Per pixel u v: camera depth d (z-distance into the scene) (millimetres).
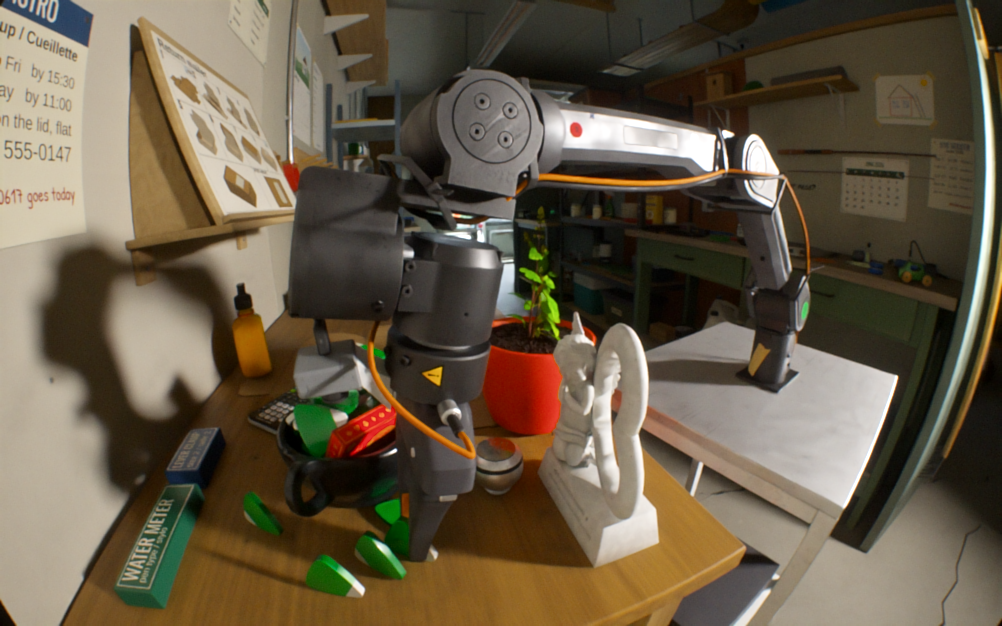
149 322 376
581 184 206
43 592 97
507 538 298
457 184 169
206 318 552
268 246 931
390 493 339
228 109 510
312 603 215
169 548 207
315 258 150
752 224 386
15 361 144
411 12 2529
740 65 1674
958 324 553
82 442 214
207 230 361
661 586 233
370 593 233
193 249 515
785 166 1570
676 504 321
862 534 829
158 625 148
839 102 1177
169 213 357
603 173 3158
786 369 481
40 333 179
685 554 260
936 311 644
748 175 283
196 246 526
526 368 405
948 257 827
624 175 3002
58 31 140
